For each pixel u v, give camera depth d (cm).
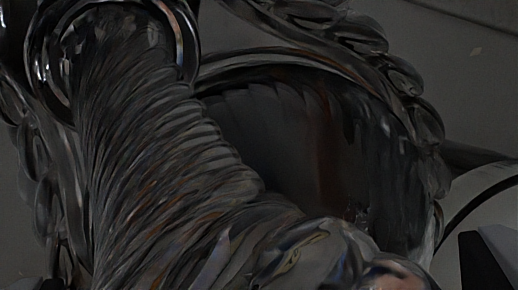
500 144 52.0
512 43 51.2
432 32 49.5
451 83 50.4
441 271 36.2
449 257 36.2
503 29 50.3
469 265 11.1
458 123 50.9
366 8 48.1
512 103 51.8
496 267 10.5
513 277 10.0
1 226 44.1
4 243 44.2
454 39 50.0
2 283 44.5
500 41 50.9
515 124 52.1
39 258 44.9
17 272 44.7
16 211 44.2
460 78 50.5
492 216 36.6
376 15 48.4
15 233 44.3
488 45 50.7
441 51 49.9
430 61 49.8
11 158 43.7
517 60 51.5
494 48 50.9
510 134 52.1
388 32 48.7
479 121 51.3
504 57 51.2
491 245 11.0
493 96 51.4
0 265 44.3
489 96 51.3
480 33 50.5
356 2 47.9
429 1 48.5
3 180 43.7
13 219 44.2
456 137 51.0
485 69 50.9
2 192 43.8
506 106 51.7
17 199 44.1
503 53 51.1
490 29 50.6
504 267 10.4
